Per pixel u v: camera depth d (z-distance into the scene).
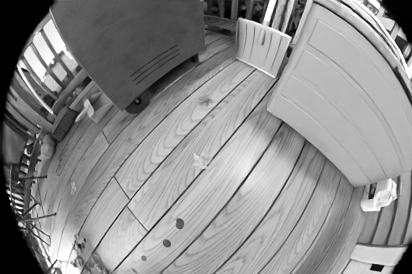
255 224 0.411
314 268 0.302
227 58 0.741
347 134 0.318
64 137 0.535
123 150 0.510
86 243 0.310
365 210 0.351
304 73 0.308
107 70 0.297
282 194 0.450
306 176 0.473
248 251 0.371
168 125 0.555
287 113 0.488
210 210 0.432
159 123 0.567
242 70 0.695
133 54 0.343
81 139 0.529
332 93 0.279
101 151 0.505
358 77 0.176
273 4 0.334
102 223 0.376
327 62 0.228
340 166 0.437
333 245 0.335
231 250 0.374
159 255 0.355
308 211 0.417
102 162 0.485
